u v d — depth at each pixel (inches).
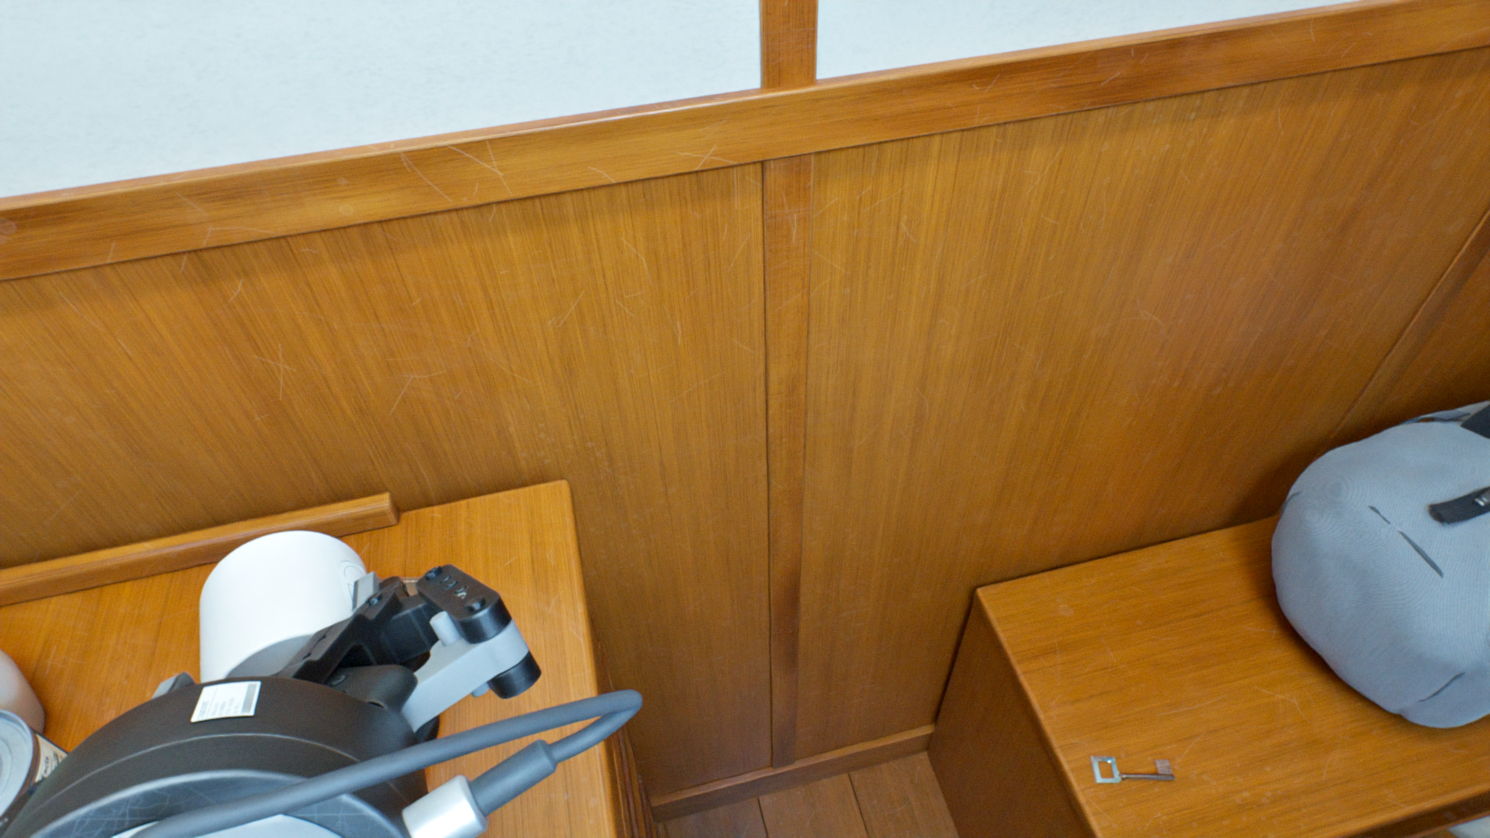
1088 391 30.41
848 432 28.79
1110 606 36.65
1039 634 35.87
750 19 18.26
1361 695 33.71
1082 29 20.31
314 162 17.76
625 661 35.86
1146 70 21.02
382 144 18.09
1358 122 24.50
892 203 22.56
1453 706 29.24
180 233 18.12
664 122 18.96
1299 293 29.38
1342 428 36.22
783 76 19.13
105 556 20.72
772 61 18.82
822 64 19.36
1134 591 37.10
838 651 39.90
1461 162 26.72
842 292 24.33
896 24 19.12
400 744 7.22
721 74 18.96
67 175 17.20
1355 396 35.04
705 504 29.67
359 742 6.54
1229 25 20.77
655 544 30.61
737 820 48.45
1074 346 28.47
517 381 23.76
